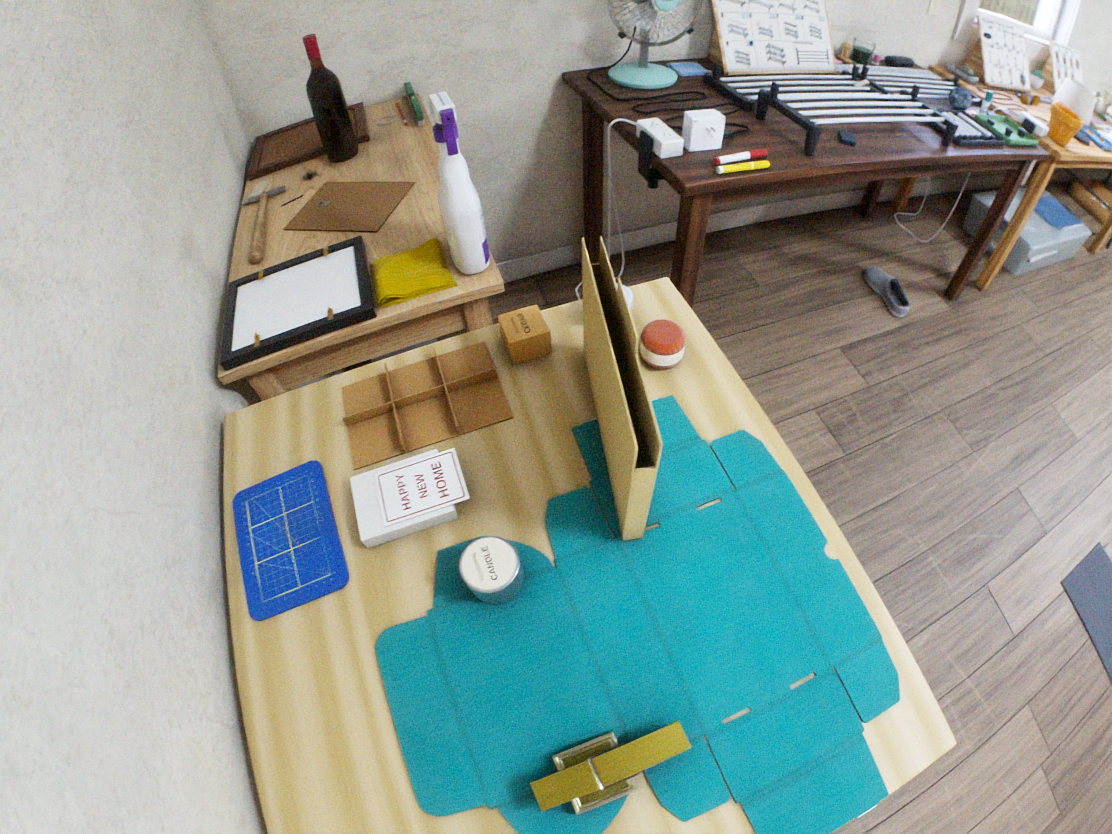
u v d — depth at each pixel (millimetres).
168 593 449
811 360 1680
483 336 749
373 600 542
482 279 788
